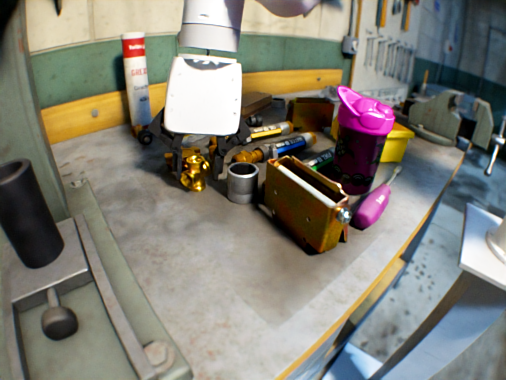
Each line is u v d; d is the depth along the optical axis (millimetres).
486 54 2660
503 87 2657
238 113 339
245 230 321
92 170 442
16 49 166
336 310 226
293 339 203
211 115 329
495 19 2289
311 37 989
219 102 322
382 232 320
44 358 141
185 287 246
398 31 1399
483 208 1915
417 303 1174
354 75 1270
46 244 193
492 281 286
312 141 530
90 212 294
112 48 567
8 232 167
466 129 575
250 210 354
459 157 559
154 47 636
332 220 250
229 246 297
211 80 306
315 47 1026
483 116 509
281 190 306
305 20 922
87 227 253
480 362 814
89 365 146
